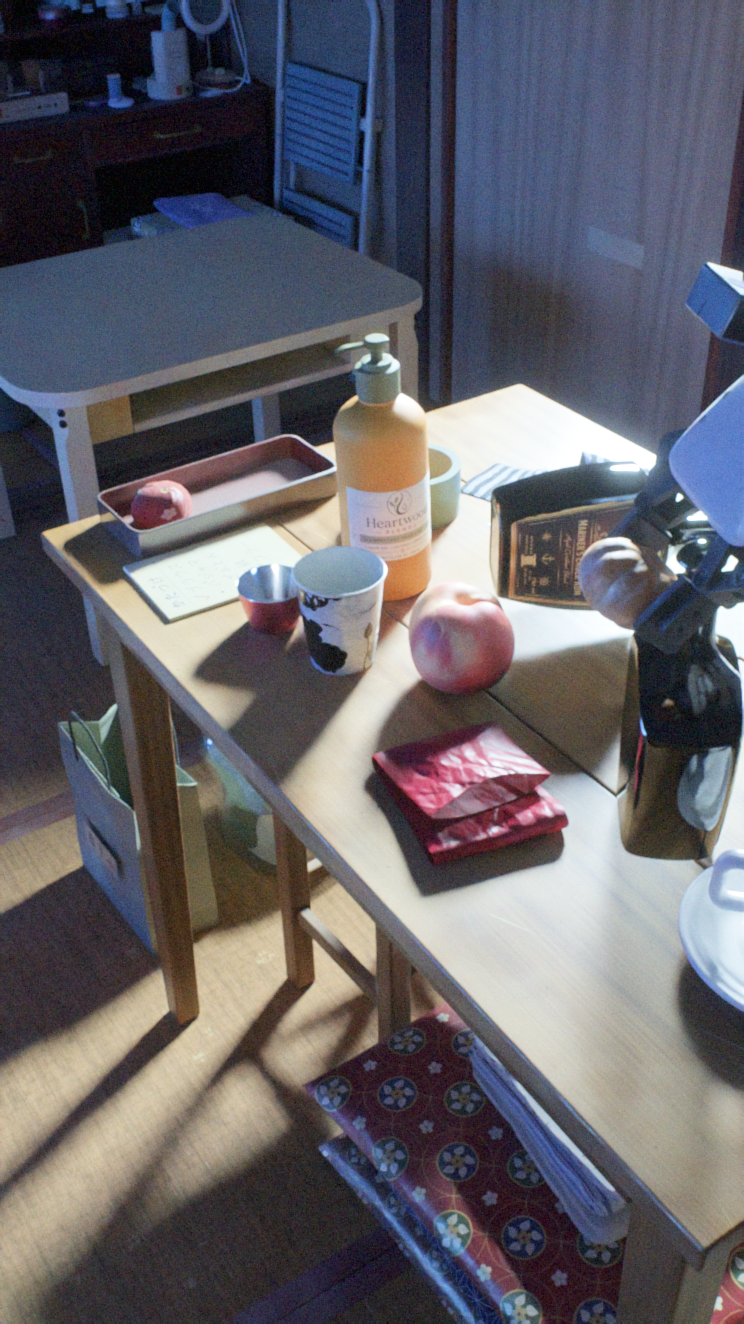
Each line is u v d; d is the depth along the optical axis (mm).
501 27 2536
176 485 1274
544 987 815
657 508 755
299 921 1632
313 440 3011
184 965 1612
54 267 2455
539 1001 806
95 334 2181
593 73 2374
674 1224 688
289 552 1239
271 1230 1439
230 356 2114
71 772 1779
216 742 1158
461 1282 1293
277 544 1251
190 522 1246
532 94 2527
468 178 2779
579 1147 827
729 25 2091
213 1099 1578
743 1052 772
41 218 3121
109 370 2058
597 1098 749
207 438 3030
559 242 2606
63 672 2296
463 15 2617
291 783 976
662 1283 797
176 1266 1408
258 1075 1605
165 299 2306
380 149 3007
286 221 2650
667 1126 733
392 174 3001
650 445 2583
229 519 1271
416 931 854
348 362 2311
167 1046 1643
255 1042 1645
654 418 2547
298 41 3141
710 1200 696
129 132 3139
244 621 1153
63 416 2020
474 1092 1371
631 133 2346
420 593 1184
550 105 2495
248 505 1276
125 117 3102
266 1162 1507
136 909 1745
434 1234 1276
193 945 1604
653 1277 805
